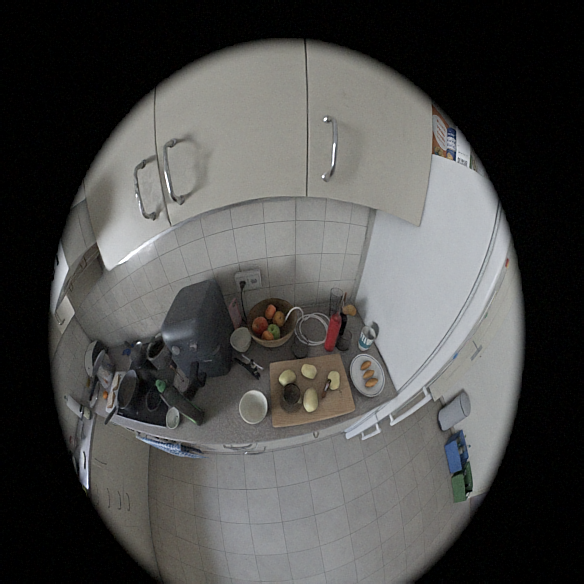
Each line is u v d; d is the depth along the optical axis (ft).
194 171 0.589
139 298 1.978
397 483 2.697
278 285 2.611
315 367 2.132
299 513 2.715
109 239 0.509
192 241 1.756
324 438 4.031
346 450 3.730
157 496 2.221
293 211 1.814
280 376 1.951
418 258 1.214
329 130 0.538
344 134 0.548
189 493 2.712
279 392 1.923
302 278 2.596
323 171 0.760
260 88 0.283
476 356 1.921
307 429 1.690
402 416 1.775
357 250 2.338
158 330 2.624
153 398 1.771
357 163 0.699
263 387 2.042
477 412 1.661
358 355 2.228
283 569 1.535
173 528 1.704
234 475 3.345
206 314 1.531
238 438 1.615
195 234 1.705
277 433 1.670
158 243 1.550
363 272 2.524
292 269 2.448
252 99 0.339
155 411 1.649
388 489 2.677
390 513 2.143
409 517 1.754
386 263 1.847
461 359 2.676
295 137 0.580
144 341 2.558
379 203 0.913
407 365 1.630
